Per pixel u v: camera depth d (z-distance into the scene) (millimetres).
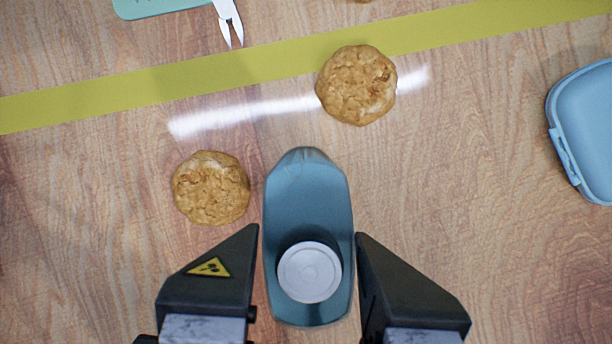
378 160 357
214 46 343
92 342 374
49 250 362
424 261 369
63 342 373
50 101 346
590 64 337
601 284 374
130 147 352
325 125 352
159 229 361
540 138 356
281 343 376
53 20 338
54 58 342
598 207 365
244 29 341
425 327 122
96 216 359
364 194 360
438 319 122
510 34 345
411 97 350
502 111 353
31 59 342
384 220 363
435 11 342
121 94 346
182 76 345
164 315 117
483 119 354
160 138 352
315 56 345
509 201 363
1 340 372
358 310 373
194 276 128
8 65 342
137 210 359
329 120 352
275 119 351
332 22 342
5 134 349
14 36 340
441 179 360
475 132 355
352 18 342
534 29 345
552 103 334
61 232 361
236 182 339
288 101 349
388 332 120
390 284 137
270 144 354
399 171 358
